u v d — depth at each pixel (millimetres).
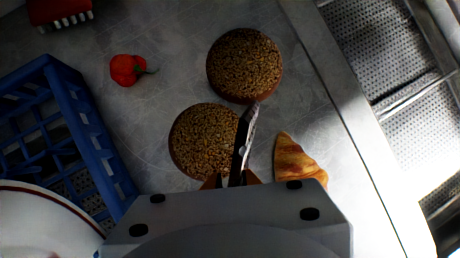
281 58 383
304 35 429
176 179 396
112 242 91
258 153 408
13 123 373
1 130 382
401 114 538
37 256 271
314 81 423
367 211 413
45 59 298
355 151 419
